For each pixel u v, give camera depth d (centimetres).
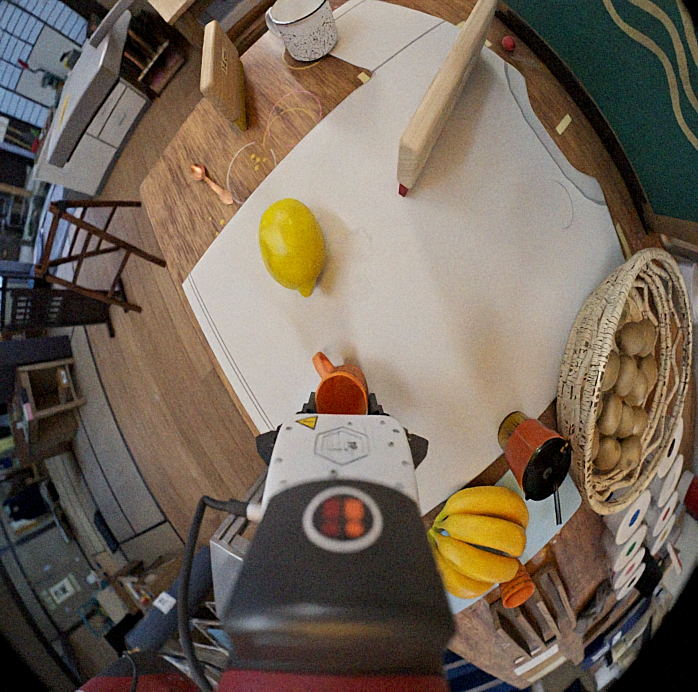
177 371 135.5
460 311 27.4
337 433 17.2
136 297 145.9
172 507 141.6
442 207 27.9
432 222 28.2
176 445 137.3
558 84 22.6
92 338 165.3
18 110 67.6
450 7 26.7
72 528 249.9
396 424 18.1
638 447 12.9
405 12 28.4
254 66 34.7
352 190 30.5
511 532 18.6
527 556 22.8
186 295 36.6
